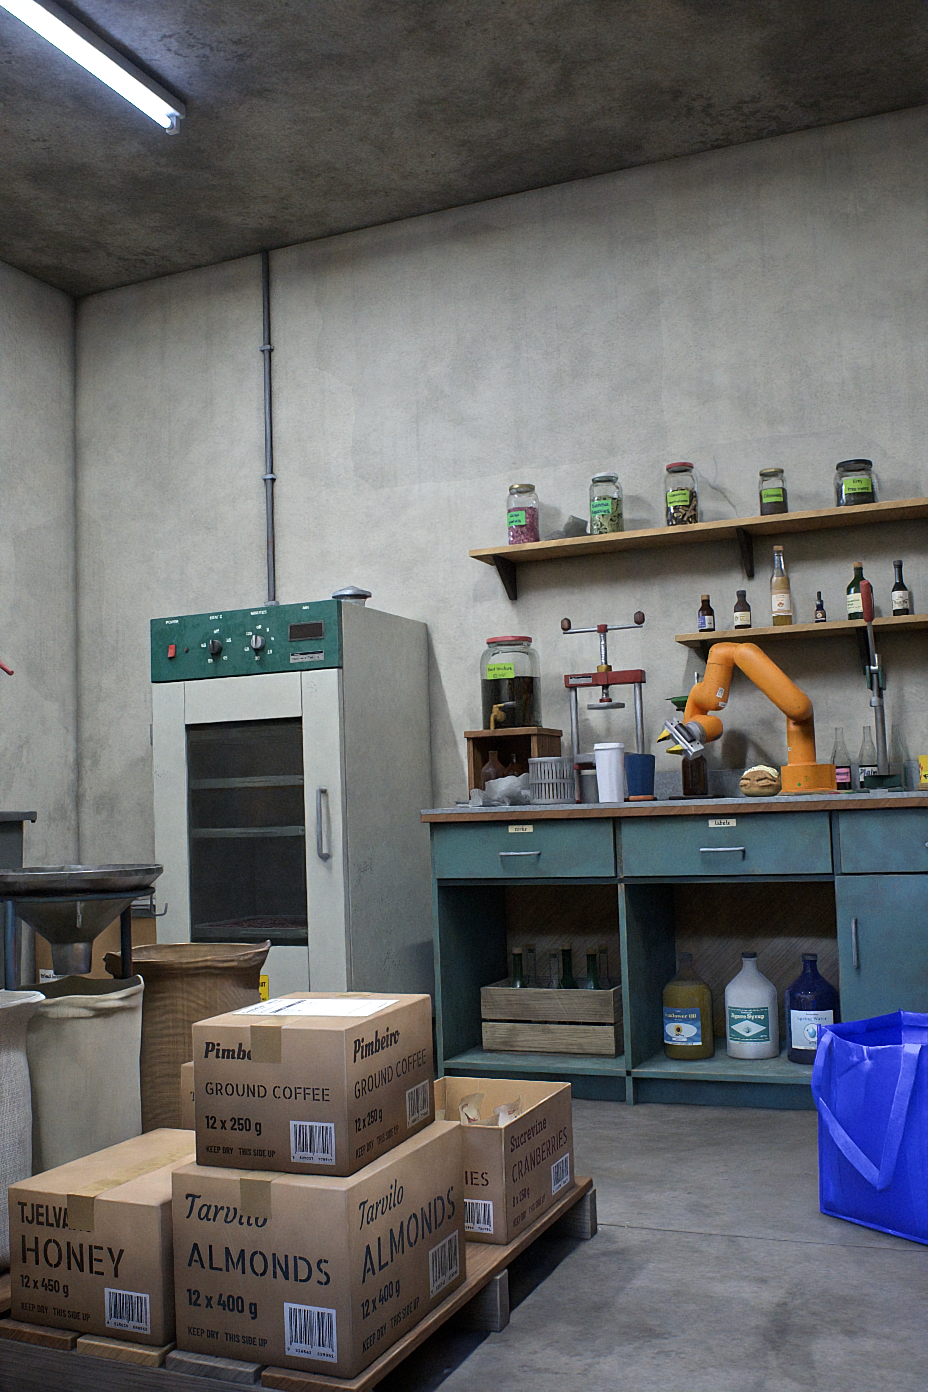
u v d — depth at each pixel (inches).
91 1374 70.63
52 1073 92.65
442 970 152.31
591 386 172.04
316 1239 66.42
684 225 168.20
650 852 141.90
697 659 164.20
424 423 181.59
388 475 183.36
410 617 180.64
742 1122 132.25
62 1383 71.39
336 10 134.58
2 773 186.86
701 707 151.61
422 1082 78.10
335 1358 65.59
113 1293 71.28
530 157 168.01
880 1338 77.52
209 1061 71.25
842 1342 77.26
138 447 201.23
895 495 155.67
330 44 140.79
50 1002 92.52
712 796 153.79
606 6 135.45
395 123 158.25
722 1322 81.27
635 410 169.41
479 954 162.78
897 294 156.88
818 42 142.96
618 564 169.10
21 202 174.41
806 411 160.52
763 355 163.08
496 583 175.79
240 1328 67.91
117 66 140.08
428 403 181.53
